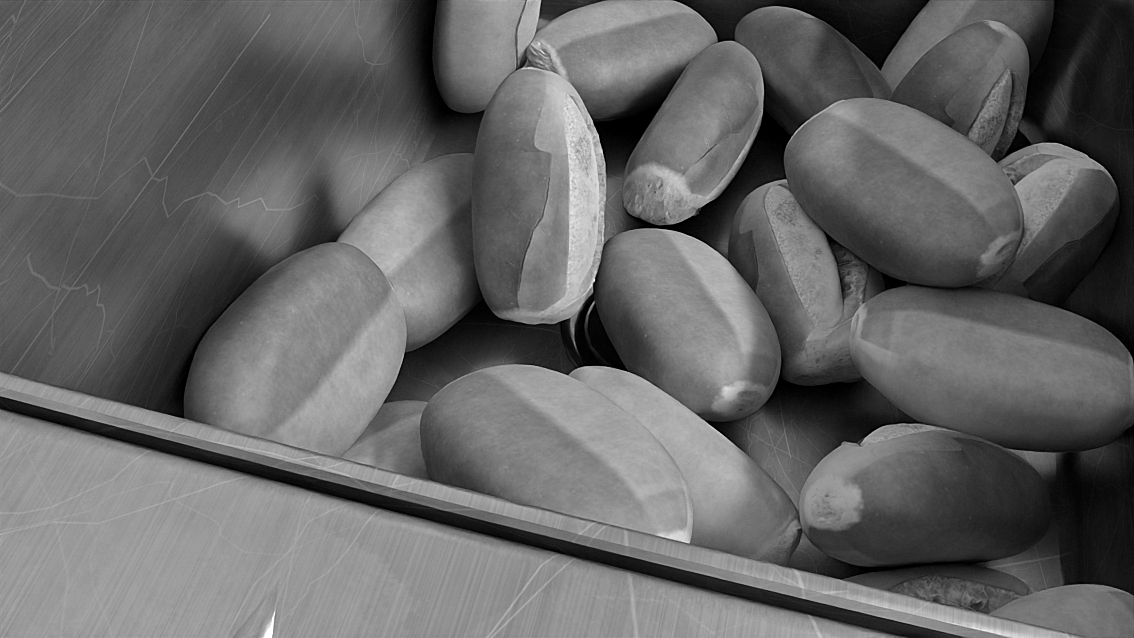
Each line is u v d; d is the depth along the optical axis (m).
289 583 0.130
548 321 0.482
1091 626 0.331
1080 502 0.459
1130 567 0.399
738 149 0.539
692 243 0.502
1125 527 0.412
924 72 0.501
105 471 0.140
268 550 0.133
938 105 0.495
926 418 0.434
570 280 0.470
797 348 0.477
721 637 0.127
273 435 0.367
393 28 0.531
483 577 0.132
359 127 0.513
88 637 0.125
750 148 0.613
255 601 0.129
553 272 0.461
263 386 0.366
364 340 0.417
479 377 0.399
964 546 0.374
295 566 0.132
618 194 0.587
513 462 0.350
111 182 0.321
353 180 0.518
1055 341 0.425
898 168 0.453
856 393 0.506
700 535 0.394
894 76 0.586
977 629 0.128
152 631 0.126
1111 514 0.427
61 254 0.304
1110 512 0.428
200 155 0.371
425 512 0.141
